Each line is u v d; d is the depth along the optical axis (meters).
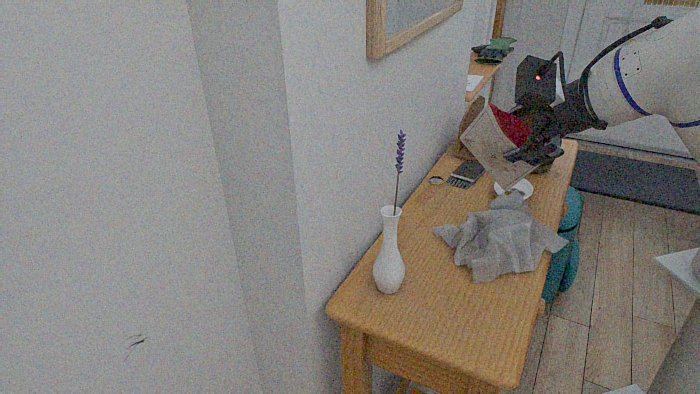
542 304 0.837
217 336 0.791
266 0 0.509
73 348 0.541
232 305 0.809
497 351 0.675
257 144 0.626
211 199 0.694
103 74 0.493
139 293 0.612
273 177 0.642
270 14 0.515
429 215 0.978
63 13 0.442
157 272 0.631
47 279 0.492
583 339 1.675
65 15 0.444
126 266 0.582
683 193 2.484
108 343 0.586
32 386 0.507
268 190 0.661
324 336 0.854
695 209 2.353
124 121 0.529
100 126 0.504
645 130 2.852
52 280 0.498
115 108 0.515
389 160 0.936
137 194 0.570
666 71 0.542
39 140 0.450
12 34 0.408
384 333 0.712
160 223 0.615
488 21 2.025
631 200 2.441
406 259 0.857
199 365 0.766
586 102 0.629
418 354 0.694
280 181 0.639
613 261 2.036
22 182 0.446
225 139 0.653
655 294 1.859
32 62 0.428
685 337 0.933
